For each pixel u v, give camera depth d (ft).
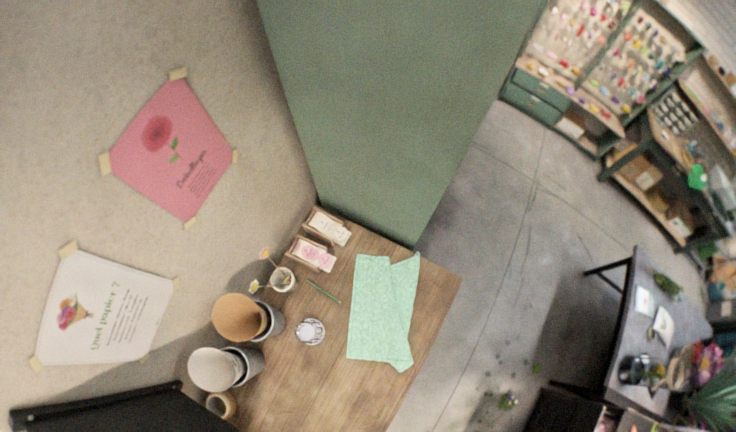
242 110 1.486
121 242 1.098
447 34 0.782
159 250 1.419
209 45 0.939
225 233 2.049
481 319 5.918
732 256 4.946
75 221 0.766
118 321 1.244
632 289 3.944
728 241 4.308
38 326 0.671
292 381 2.843
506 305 5.981
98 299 1.044
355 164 2.136
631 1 2.197
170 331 1.836
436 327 2.970
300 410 2.782
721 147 3.058
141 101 0.810
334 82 1.329
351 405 2.803
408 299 2.975
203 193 1.572
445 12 0.688
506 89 6.601
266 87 1.546
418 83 1.105
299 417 2.766
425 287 3.052
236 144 1.631
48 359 0.744
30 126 0.367
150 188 1.136
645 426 2.685
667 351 3.683
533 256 6.216
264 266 3.051
